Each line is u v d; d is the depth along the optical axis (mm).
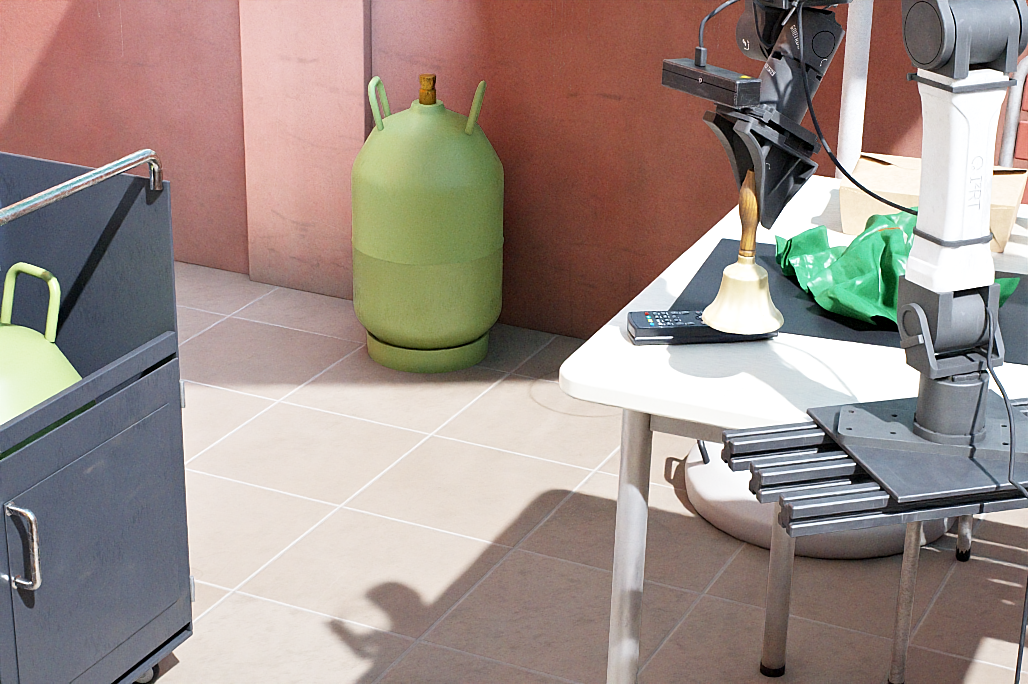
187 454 3613
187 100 4391
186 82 4376
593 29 3908
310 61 4182
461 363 3991
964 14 1706
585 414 3803
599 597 3153
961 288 1791
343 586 3173
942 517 1783
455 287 3890
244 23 4223
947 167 1757
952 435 1819
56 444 2489
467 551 3288
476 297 3925
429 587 3174
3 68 4588
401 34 4100
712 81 1898
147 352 2643
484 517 3401
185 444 3652
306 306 4305
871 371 2097
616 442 3689
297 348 4085
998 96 1744
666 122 3906
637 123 3934
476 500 3460
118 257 2695
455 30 4042
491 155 3900
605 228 4043
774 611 2902
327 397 3858
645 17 3851
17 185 2730
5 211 2345
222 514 3397
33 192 2722
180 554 2795
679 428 2114
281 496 3463
